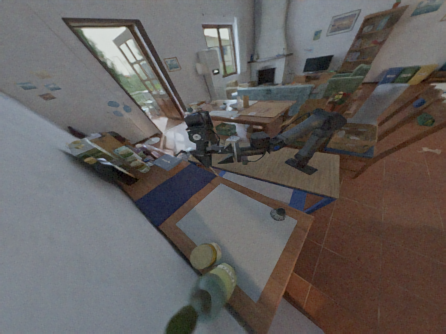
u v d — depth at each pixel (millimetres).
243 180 1337
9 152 387
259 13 3762
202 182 693
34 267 167
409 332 647
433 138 1651
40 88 1752
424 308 693
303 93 2367
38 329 125
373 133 1138
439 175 1256
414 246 890
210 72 3293
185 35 2743
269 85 4613
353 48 3275
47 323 132
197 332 224
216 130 2722
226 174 1449
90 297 175
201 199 610
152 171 853
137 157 947
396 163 1446
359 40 3085
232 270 350
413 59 3021
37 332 123
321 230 1056
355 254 907
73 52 1807
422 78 2999
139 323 182
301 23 3490
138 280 248
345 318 709
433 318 666
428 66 2822
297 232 437
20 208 235
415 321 668
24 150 461
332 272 856
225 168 866
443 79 2862
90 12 1769
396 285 770
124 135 2756
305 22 3439
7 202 230
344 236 999
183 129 3322
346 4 2916
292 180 698
